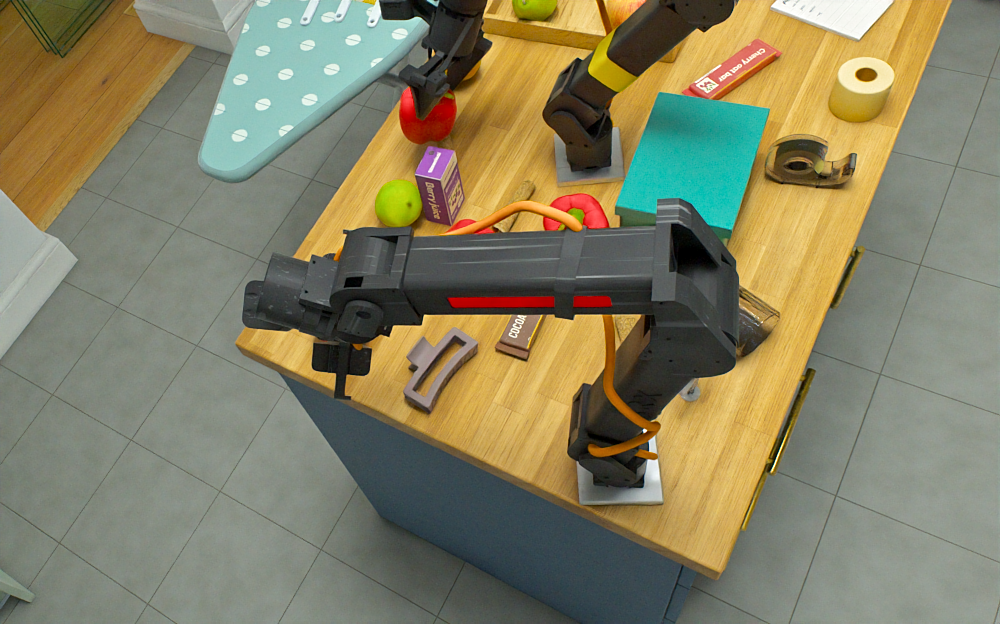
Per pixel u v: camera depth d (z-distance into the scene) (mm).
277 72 1490
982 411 1756
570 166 1179
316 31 1519
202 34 2873
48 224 2683
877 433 1783
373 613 1848
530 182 1184
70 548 2103
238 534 2015
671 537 923
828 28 1207
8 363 2445
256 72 1503
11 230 2356
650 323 626
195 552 2018
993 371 1789
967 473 1705
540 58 1317
